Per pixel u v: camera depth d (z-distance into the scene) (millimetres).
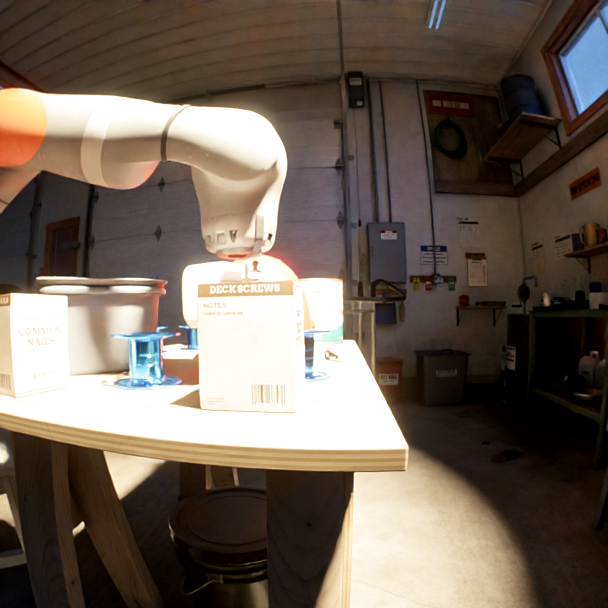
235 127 367
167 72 3166
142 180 444
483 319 3455
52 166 382
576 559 802
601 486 1215
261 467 213
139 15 2186
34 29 1889
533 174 2879
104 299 464
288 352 287
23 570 738
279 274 644
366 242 3573
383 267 3432
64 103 345
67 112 347
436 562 971
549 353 2412
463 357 3021
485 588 797
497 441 2046
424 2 2179
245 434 233
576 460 1556
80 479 513
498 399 3081
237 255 485
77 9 1861
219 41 2772
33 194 4011
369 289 3585
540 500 1243
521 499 1288
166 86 3429
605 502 915
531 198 3058
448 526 1183
